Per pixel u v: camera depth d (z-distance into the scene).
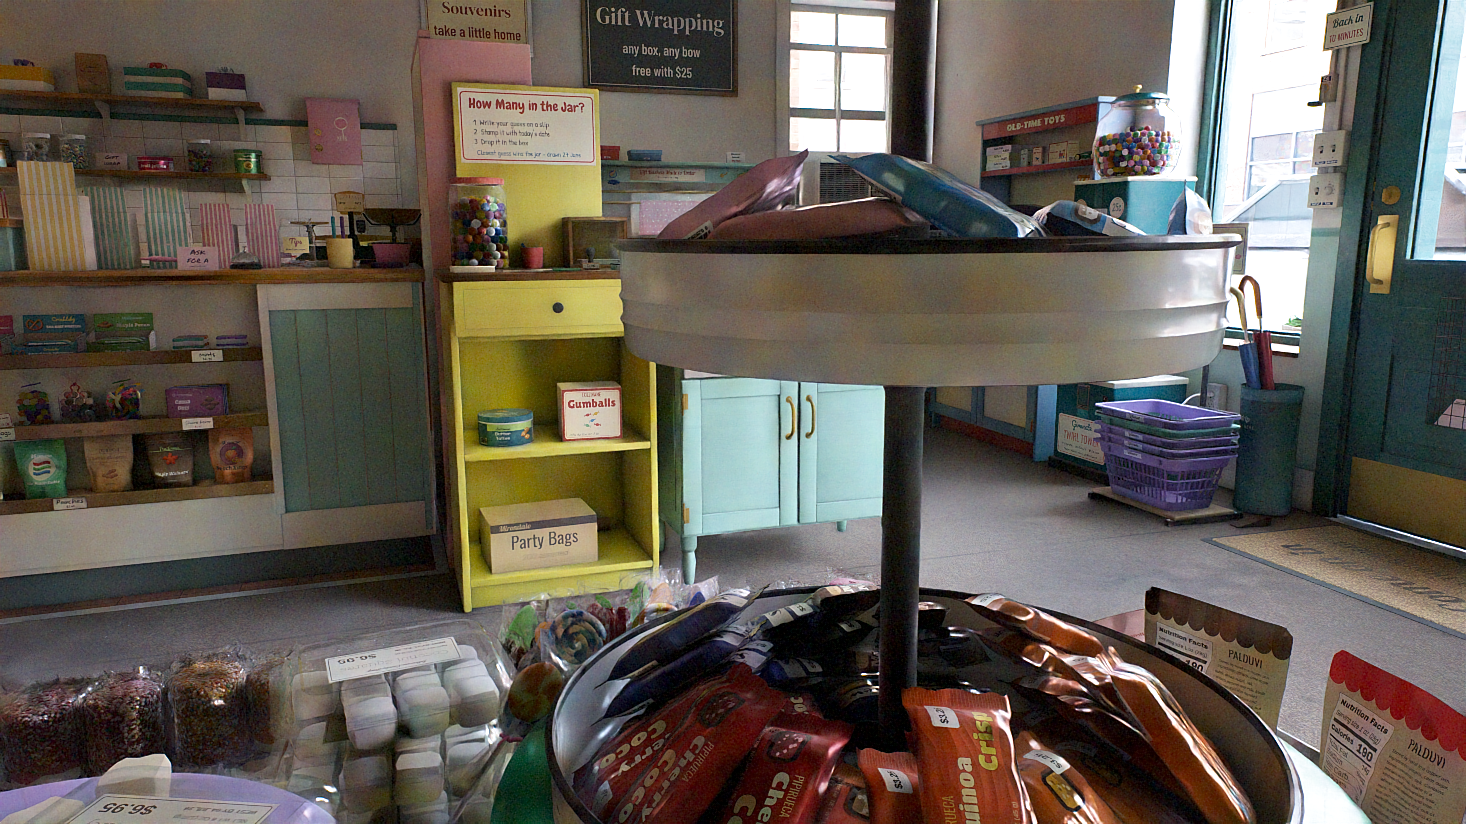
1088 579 2.979
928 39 0.497
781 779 0.462
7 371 2.813
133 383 2.913
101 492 2.855
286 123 4.876
